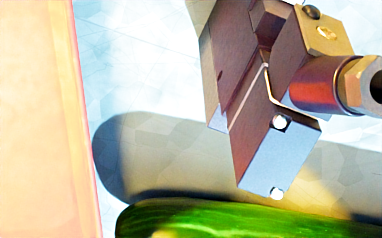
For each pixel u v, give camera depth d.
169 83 0.335
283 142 0.208
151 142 0.349
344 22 0.323
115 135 0.347
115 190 0.362
